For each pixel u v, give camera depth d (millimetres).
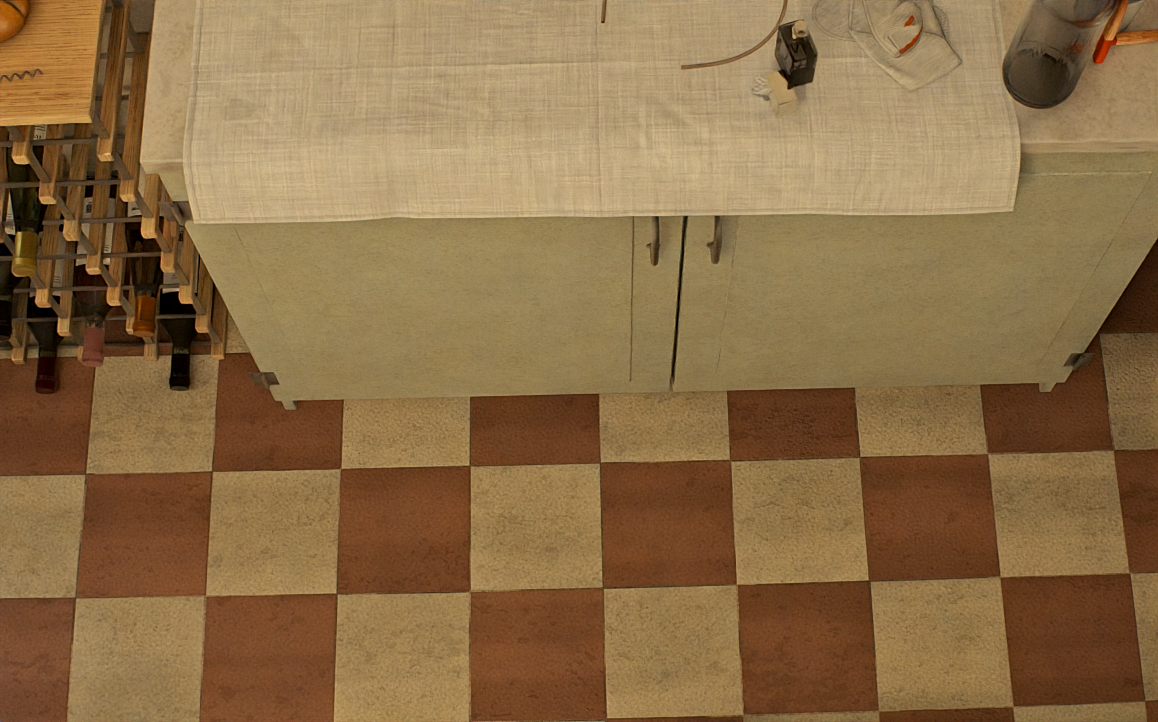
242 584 2652
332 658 2609
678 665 2603
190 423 2748
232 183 1937
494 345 2463
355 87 1956
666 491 2702
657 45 1974
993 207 1975
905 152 1928
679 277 2320
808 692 2586
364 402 2759
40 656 2611
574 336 2439
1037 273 2274
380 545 2673
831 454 2723
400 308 2334
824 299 2338
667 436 2735
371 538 2678
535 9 1993
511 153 1926
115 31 2212
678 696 2585
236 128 1934
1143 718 2566
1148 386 2761
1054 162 1995
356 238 2133
